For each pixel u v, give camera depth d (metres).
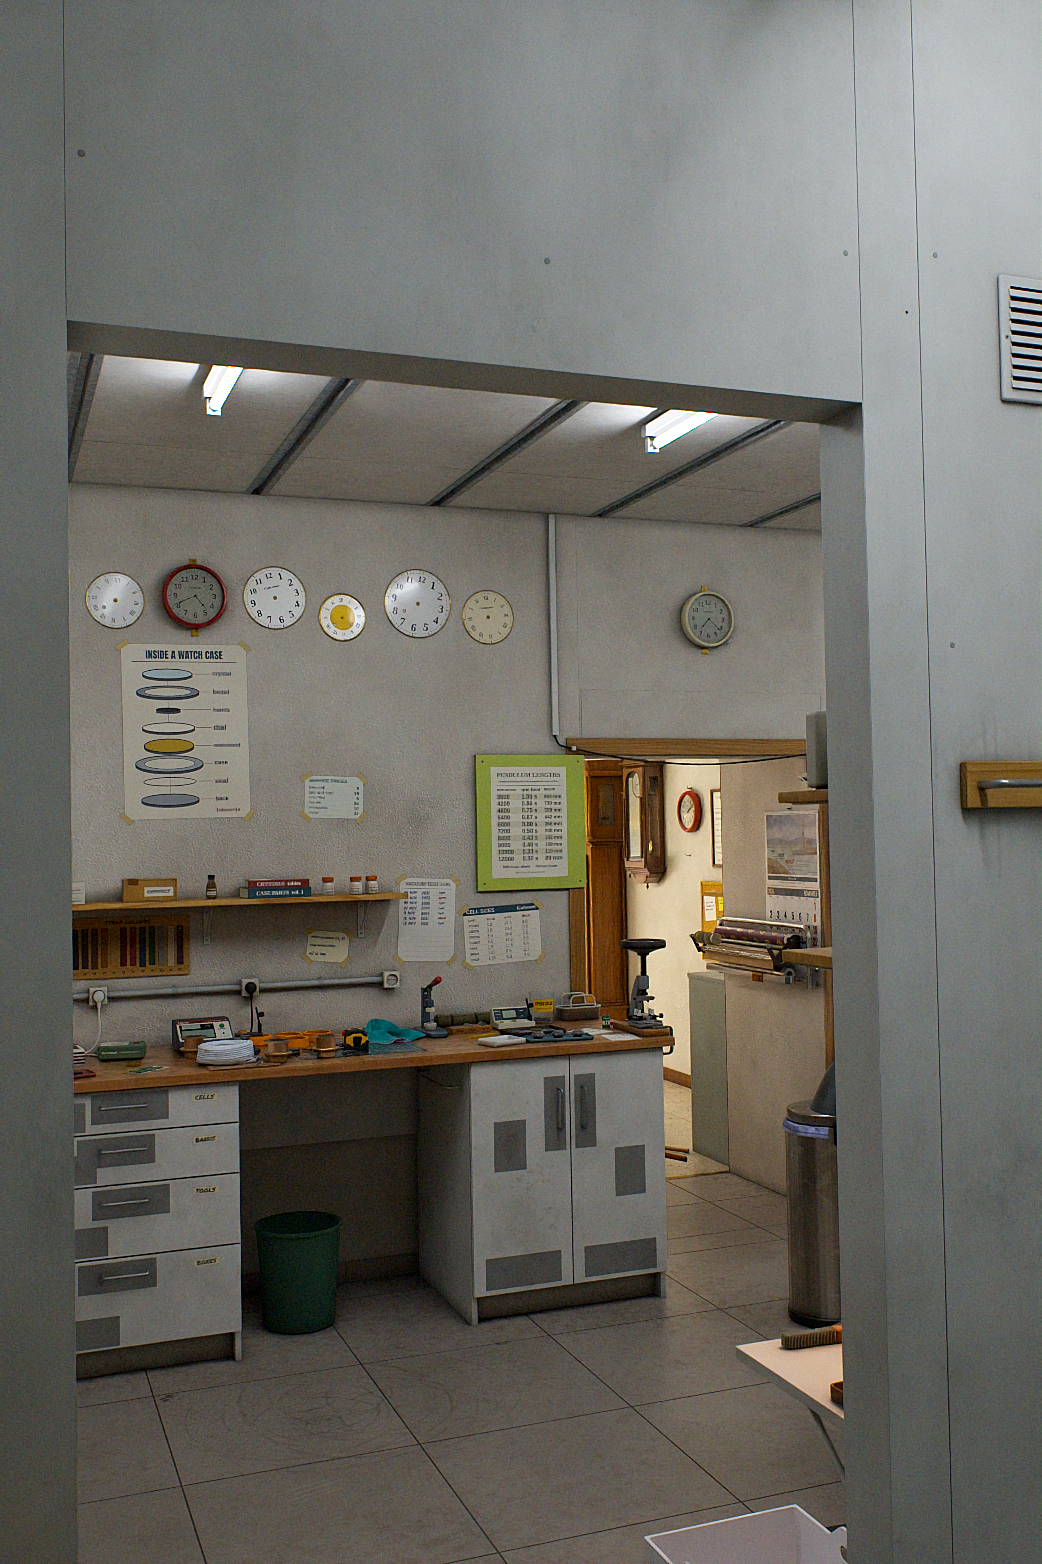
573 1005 5.341
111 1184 4.161
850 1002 1.824
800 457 4.643
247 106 1.527
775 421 4.268
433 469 4.706
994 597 1.852
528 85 1.644
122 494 4.847
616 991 9.412
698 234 1.716
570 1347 4.351
